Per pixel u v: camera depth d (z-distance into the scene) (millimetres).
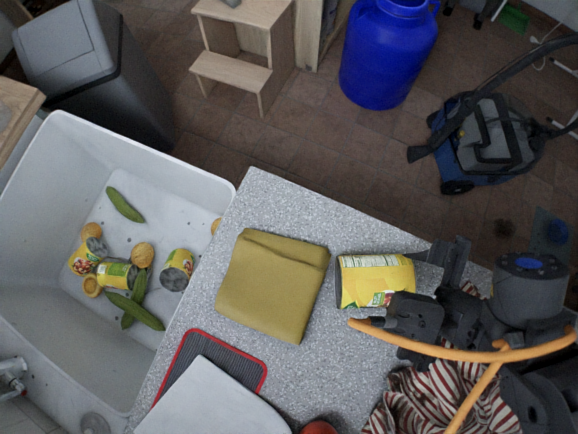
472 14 1767
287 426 378
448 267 308
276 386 414
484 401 353
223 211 775
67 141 667
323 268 449
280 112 1545
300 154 1487
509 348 193
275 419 386
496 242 1382
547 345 159
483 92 898
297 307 416
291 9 1231
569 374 155
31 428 374
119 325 771
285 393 411
